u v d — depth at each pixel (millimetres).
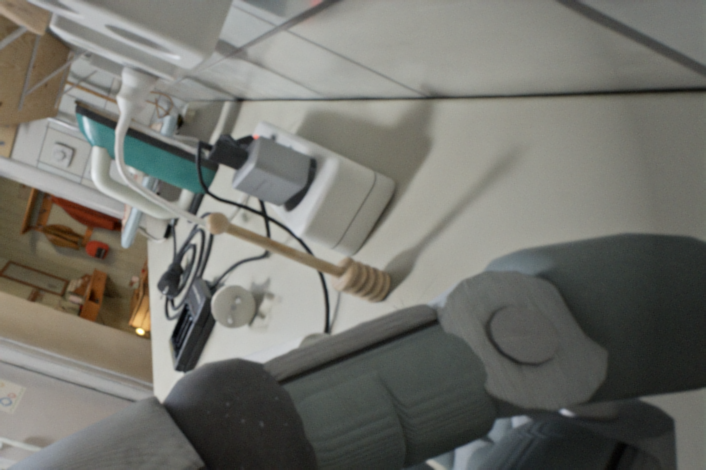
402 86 275
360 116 336
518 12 141
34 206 4520
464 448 95
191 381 54
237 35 320
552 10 133
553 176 173
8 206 4514
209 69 561
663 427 56
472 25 161
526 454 54
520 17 144
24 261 4749
